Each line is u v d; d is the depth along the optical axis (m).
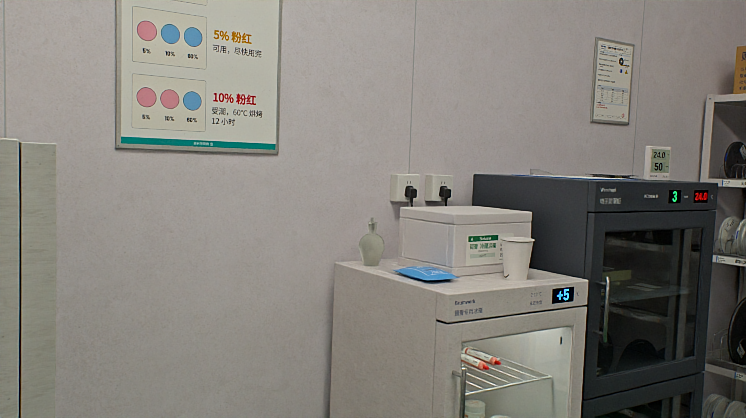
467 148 2.395
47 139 1.661
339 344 2.057
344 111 2.109
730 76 3.247
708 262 2.285
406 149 2.251
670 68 2.991
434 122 2.305
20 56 1.616
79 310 1.734
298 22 1.999
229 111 1.897
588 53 2.696
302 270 2.075
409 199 2.222
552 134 2.624
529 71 2.528
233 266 1.951
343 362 2.040
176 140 1.823
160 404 1.869
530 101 2.544
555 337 1.978
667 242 2.402
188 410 1.914
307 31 2.017
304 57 2.019
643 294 2.185
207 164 1.884
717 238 3.305
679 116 3.057
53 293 1.090
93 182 1.726
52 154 1.073
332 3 2.055
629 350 2.518
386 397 1.863
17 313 1.063
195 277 1.892
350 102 2.118
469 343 2.274
